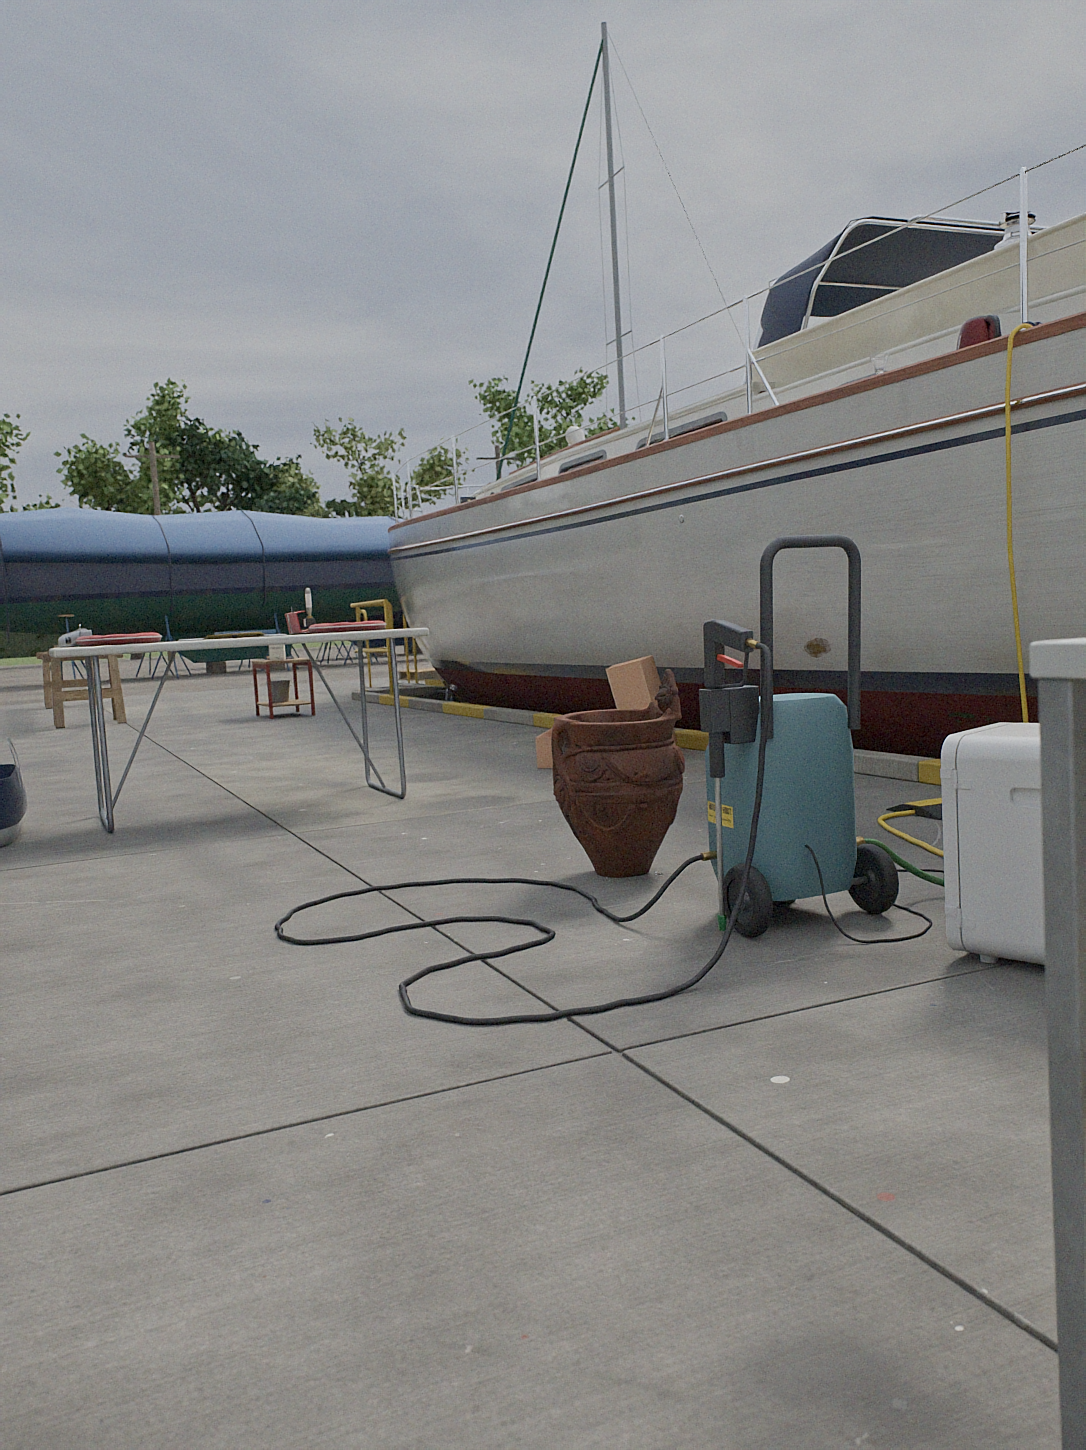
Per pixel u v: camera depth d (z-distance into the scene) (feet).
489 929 9.293
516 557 26.267
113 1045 7.137
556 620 25.051
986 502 14.003
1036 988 7.205
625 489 21.343
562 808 10.883
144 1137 5.788
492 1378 3.796
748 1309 4.085
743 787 8.715
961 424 14.191
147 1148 5.661
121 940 9.648
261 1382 3.851
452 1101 5.986
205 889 11.416
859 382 15.589
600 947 8.606
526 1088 6.096
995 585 14.128
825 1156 5.170
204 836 14.498
